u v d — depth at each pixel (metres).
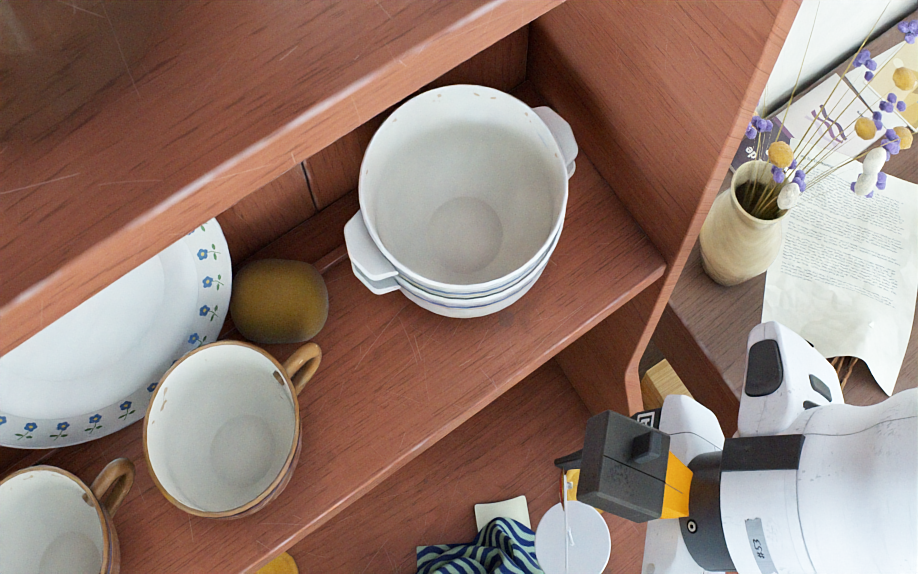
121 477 0.506
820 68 1.203
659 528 0.465
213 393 0.543
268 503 0.499
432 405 0.559
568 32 0.564
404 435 0.551
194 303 0.529
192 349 0.550
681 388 1.516
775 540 0.386
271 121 0.230
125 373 0.537
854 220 1.098
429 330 0.579
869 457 0.354
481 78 0.621
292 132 0.232
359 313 0.585
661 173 0.544
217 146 0.227
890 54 1.205
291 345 0.577
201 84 0.236
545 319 0.581
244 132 0.229
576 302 0.585
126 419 0.551
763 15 0.383
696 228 0.555
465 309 0.520
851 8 1.094
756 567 0.400
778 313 1.049
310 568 0.883
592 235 0.605
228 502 0.518
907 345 1.029
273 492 0.486
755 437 0.408
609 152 0.596
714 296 1.060
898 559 0.340
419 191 0.581
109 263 0.223
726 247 0.978
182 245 0.497
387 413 0.557
